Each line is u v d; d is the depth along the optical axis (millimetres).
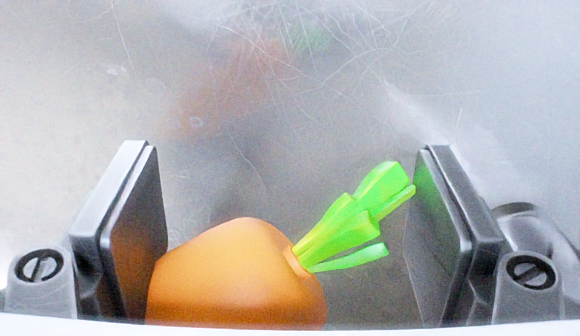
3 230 235
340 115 213
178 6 189
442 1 191
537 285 74
